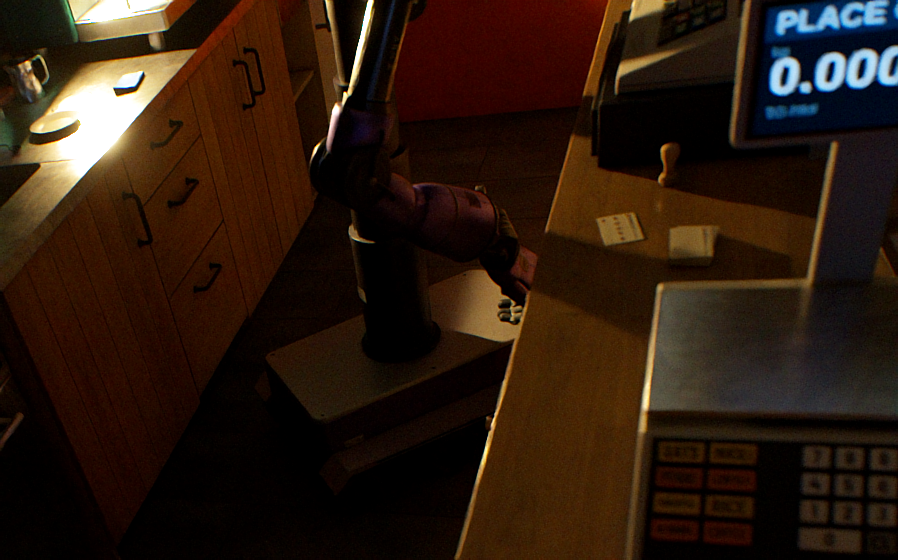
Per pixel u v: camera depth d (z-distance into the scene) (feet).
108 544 8.296
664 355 3.438
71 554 8.124
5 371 6.973
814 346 3.289
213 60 9.158
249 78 9.606
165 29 8.679
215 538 8.554
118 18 8.742
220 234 9.600
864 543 2.937
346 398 7.993
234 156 9.742
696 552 3.098
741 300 3.555
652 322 4.318
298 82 11.687
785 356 3.288
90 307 7.614
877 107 3.068
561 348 4.339
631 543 3.183
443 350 8.147
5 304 6.700
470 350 8.059
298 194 11.390
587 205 5.145
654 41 5.210
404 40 12.975
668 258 4.634
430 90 13.327
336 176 5.803
